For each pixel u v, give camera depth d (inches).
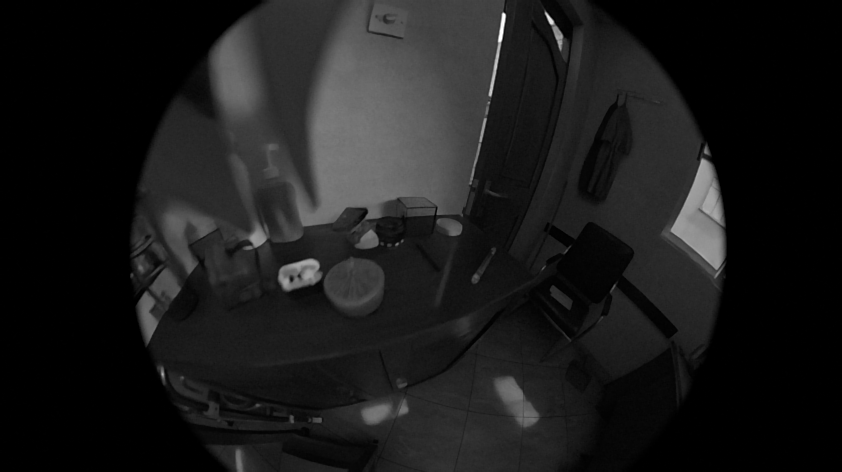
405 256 12.19
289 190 9.31
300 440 10.51
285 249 10.26
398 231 11.52
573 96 20.17
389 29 5.85
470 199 23.33
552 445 15.03
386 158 14.20
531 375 32.52
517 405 25.86
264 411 9.69
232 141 5.09
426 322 7.82
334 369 6.98
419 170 16.47
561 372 31.94
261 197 8.07
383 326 7.22
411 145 14.38
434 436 20.44
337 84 8.02
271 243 10.45
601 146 23.19
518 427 21.03
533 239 50.45
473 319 10.70
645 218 18.72
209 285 5.15
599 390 23.46
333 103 8.95
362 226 11.14
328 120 9.68
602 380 25.79
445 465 14.99
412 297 9.07
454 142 15.92
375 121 11.53
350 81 8.30
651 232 17.56
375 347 6.35
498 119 15.98
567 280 43.59
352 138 11.63
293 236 11.07
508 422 22.48
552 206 43.82
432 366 18.18
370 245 10.76
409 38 7.10
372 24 5.09
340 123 10.33
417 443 18.87
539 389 28.69
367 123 11.35
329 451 10.87
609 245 27.98
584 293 34.25
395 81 9.71
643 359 15.50
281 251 9.97
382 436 19.12
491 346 40.73
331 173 12.65
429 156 15.90
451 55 9.20
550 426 19.40
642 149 14.75
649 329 16.30
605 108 19.16
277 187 8.46
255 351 4.10
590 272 32.88
